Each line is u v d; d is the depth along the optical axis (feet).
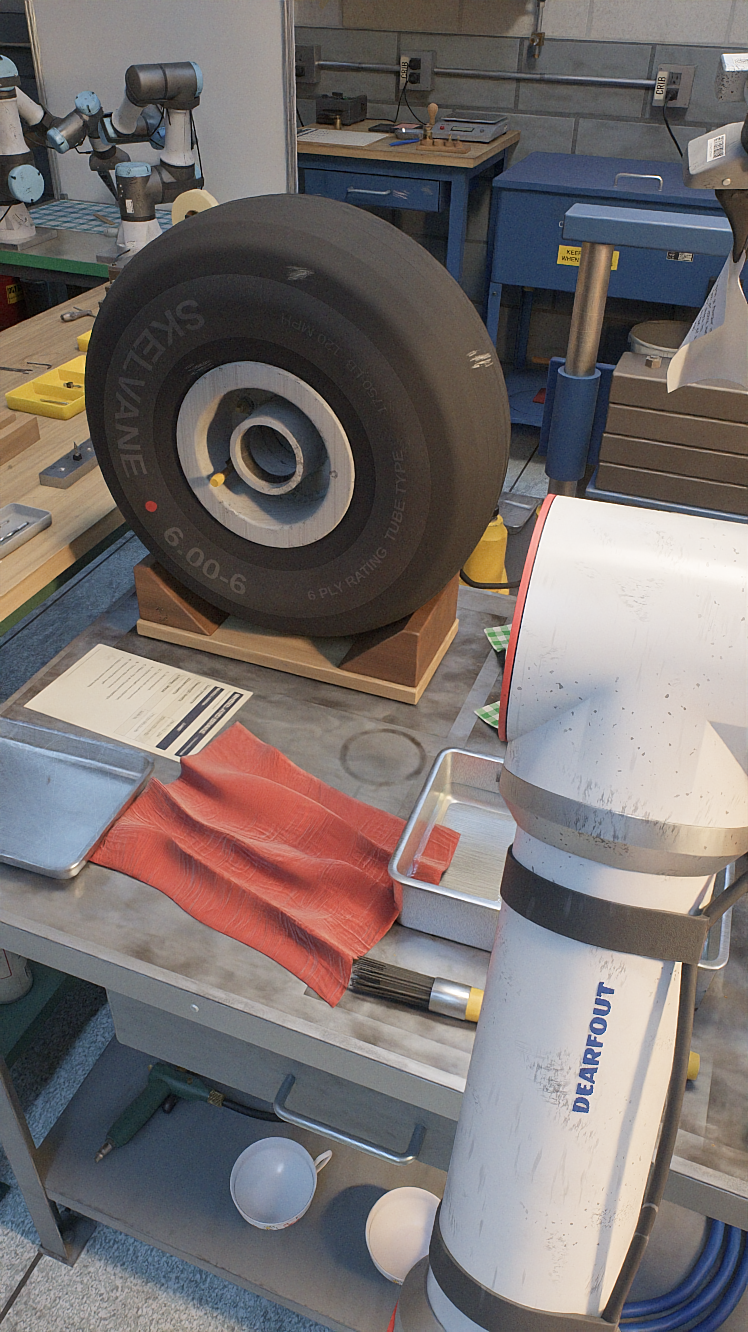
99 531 3.971
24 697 3.448
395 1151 2.654
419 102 10.596
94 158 8.912
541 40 9.688
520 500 7.089
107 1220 3.982
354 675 3.461
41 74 9.719
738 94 2.507
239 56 8.963
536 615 1.324
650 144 10.015
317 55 10.622
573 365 4.072
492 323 9.886
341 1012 2.463
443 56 10.265
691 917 1.360
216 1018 2.532
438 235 11.297
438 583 3.181
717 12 9.223
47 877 2.799
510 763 1.460
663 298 9.159
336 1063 2.435
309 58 10.589
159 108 8.458
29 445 4.474
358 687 3.475
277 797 2.954
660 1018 1.408
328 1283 3.767
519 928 1.455
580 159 9.946
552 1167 1.420
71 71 9.635
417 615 3.354
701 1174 2.153
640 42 9.575
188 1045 2.955
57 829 2.936
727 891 1.383
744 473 3.903
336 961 2.536
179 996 2.540
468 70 10.195
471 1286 1.479
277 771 3.142
